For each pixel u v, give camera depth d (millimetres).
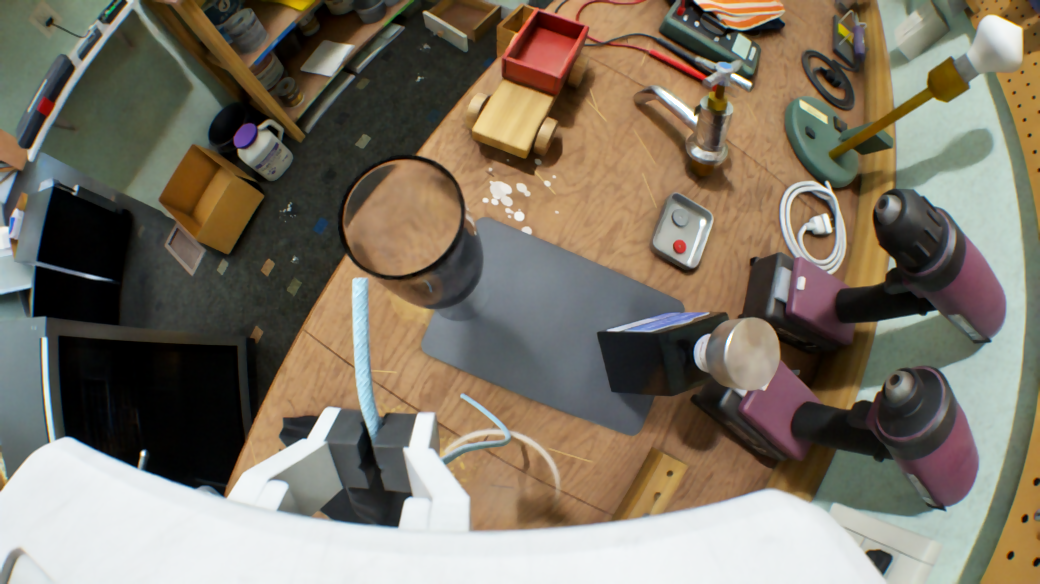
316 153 1301
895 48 378
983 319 132
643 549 51
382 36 1380
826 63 449
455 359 342
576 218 372
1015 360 113
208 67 917
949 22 218
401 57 1387
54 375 329
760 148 403
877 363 286
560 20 341
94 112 596
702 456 344
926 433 113
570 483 333
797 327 317
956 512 115
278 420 324
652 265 370
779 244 384
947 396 110
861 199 399
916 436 118
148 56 691
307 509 77
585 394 344
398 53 1390
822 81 440
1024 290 117
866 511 205
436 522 64
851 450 202
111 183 805
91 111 581
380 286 351
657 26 424
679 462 313
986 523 81
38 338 316
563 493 332
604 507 331
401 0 1301
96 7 378
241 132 1032
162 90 835
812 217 385
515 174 375
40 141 352
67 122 501
